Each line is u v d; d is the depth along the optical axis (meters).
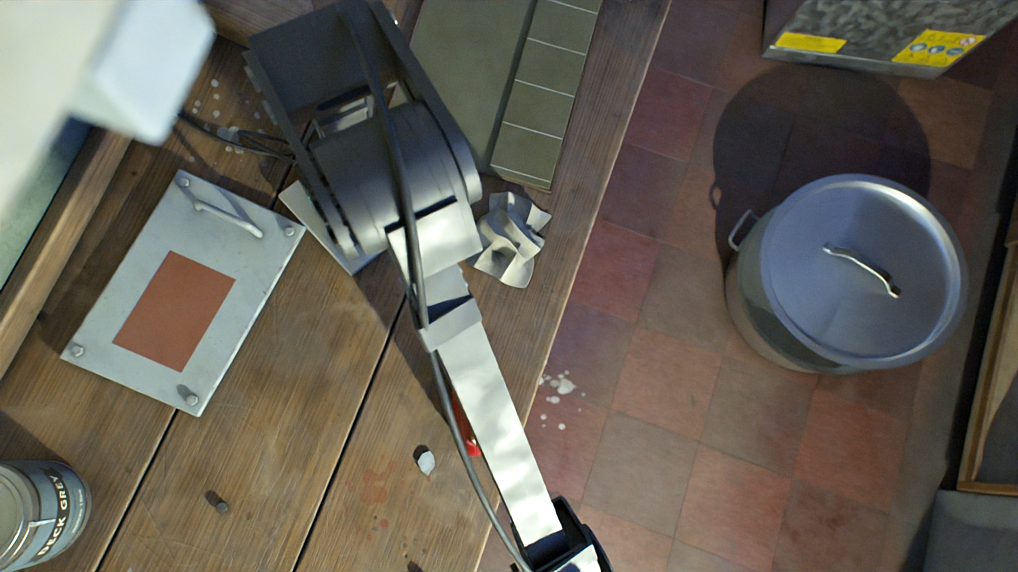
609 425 1.791
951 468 1.827
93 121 0.898
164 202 0.926
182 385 0.882
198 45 0.166
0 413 0.872
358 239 0.385
